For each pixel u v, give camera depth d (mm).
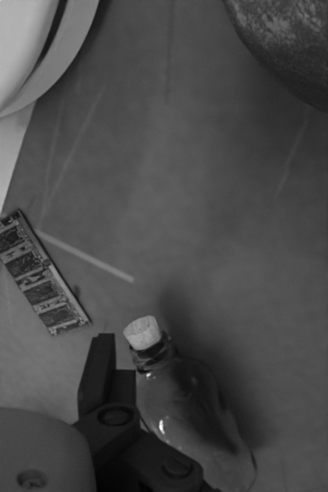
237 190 206
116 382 155
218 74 188
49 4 150
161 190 218
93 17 185
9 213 253
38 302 271
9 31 154
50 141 226
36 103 219
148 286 244
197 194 213
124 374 160
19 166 238
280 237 209
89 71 204
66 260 254
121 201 227
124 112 207
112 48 196
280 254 213
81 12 176
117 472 124
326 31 118
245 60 182
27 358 300
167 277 238
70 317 268
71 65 205
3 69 161
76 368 288
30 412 105
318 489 269
